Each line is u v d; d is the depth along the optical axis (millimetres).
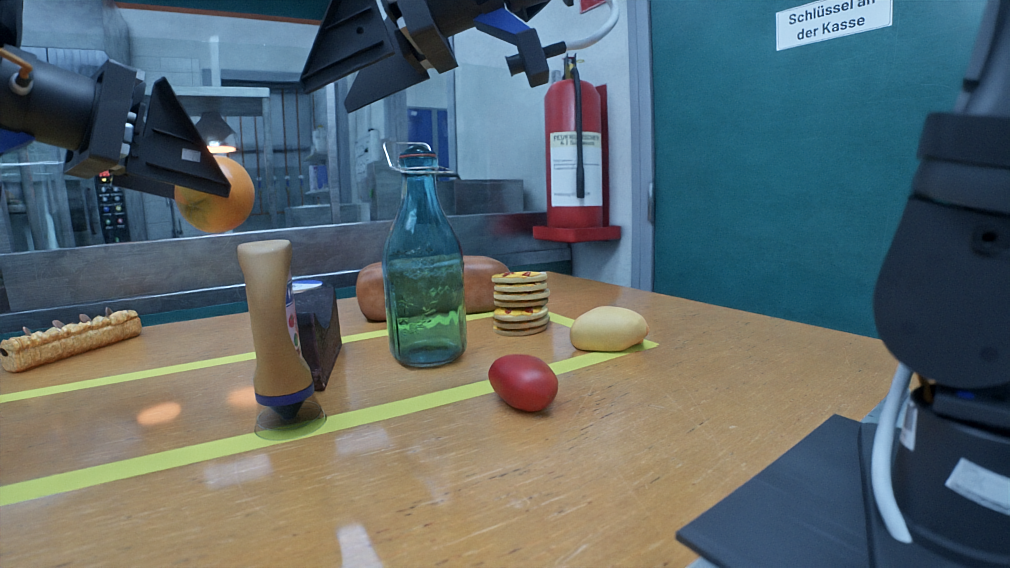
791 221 892
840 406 378
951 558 147
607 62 1256
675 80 1077
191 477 297
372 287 710
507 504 280
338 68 302
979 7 567
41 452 316
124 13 2515
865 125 738
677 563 220
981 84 131
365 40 297
